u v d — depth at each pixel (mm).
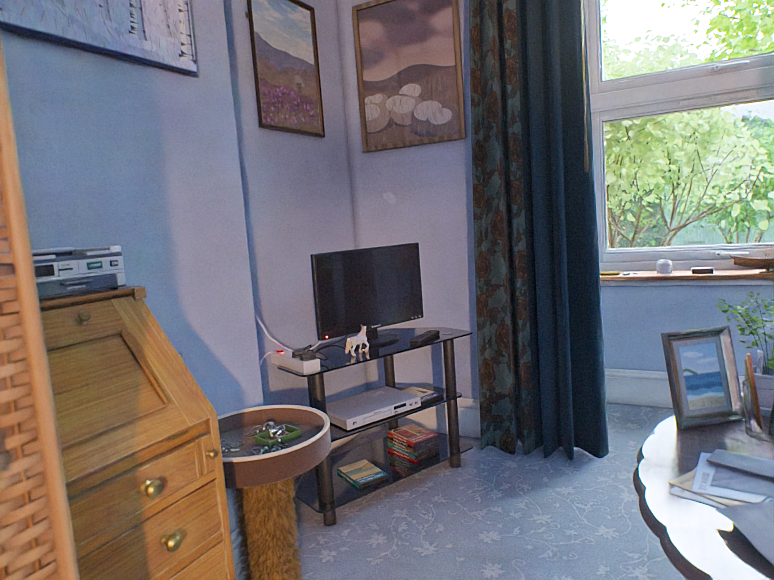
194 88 1613
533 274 2528
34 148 1216
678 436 1135
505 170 2524
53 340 965
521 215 2442
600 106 3103
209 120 1663
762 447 1059
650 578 1660
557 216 2340
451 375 2429
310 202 2643
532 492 2216
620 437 2675
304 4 2590
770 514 794
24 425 602
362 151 2909
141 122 1455
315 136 2673
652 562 1733
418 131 2729
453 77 2611
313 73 2667
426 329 2556
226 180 1721
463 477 2384
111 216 1377
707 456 1023
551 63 2265
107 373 994
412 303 2462
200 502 1065
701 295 2891
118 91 1397
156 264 1492
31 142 1211
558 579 1686
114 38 1349
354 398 2352
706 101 2876
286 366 2048
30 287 599
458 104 2600
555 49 2276
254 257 2299
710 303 2877
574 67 2273
